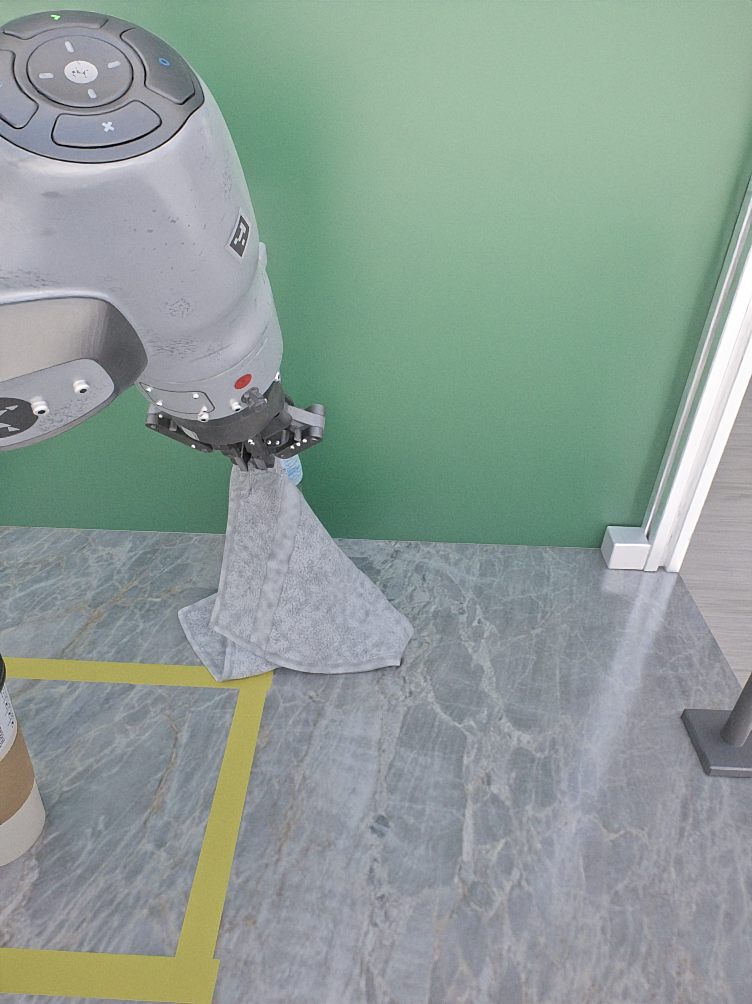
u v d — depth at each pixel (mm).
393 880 461
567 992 409
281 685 602
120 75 212
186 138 217
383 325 639
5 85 203
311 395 683
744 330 601
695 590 928
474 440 707
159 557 749
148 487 753
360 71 524
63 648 632
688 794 522
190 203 230
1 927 430
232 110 541
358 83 528
